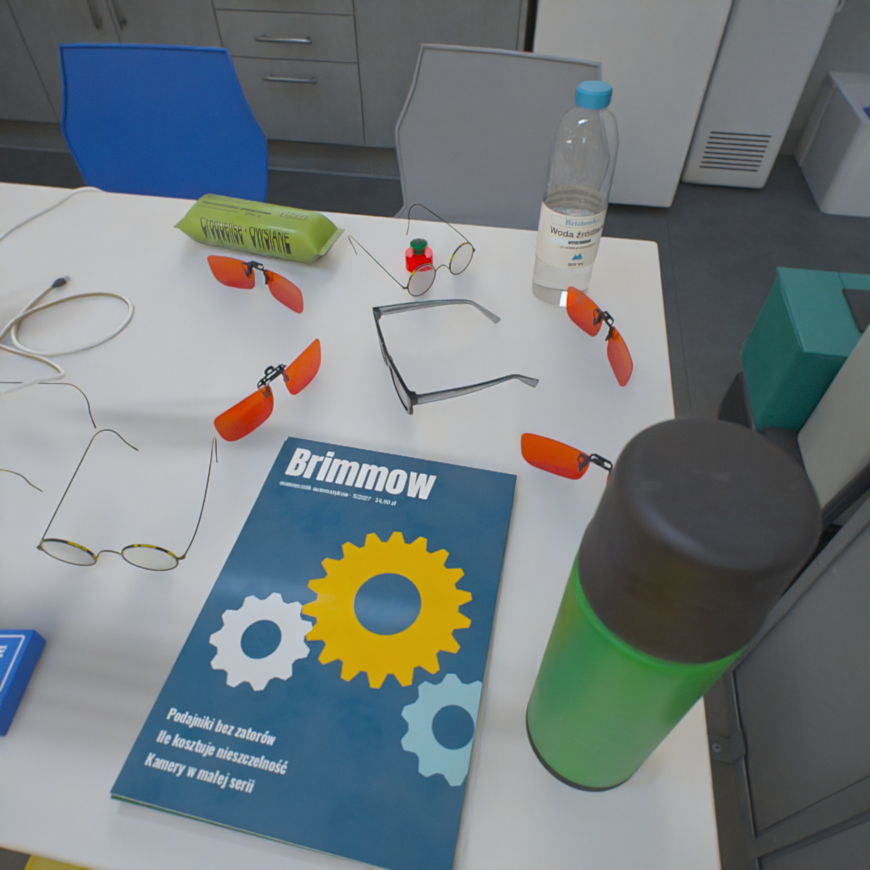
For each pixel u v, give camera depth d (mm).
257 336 684
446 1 1972
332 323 698
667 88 1973
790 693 914
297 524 507
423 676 423
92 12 2158
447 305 719
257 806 373
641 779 390
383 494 526
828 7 1955
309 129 2357
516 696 424
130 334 689
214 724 404
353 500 522
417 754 391
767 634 1014
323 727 402
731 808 1023
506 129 1204
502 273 761
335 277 758
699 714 415
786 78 2114
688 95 1976
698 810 378
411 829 364
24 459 569
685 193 2405
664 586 211
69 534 515
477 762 397
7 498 540
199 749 394
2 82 2451
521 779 390
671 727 304
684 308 1921
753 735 1015
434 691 417
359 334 685
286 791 378
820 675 841
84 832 374
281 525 506
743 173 2362
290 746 395
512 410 605
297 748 394
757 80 2134
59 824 376
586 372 641
